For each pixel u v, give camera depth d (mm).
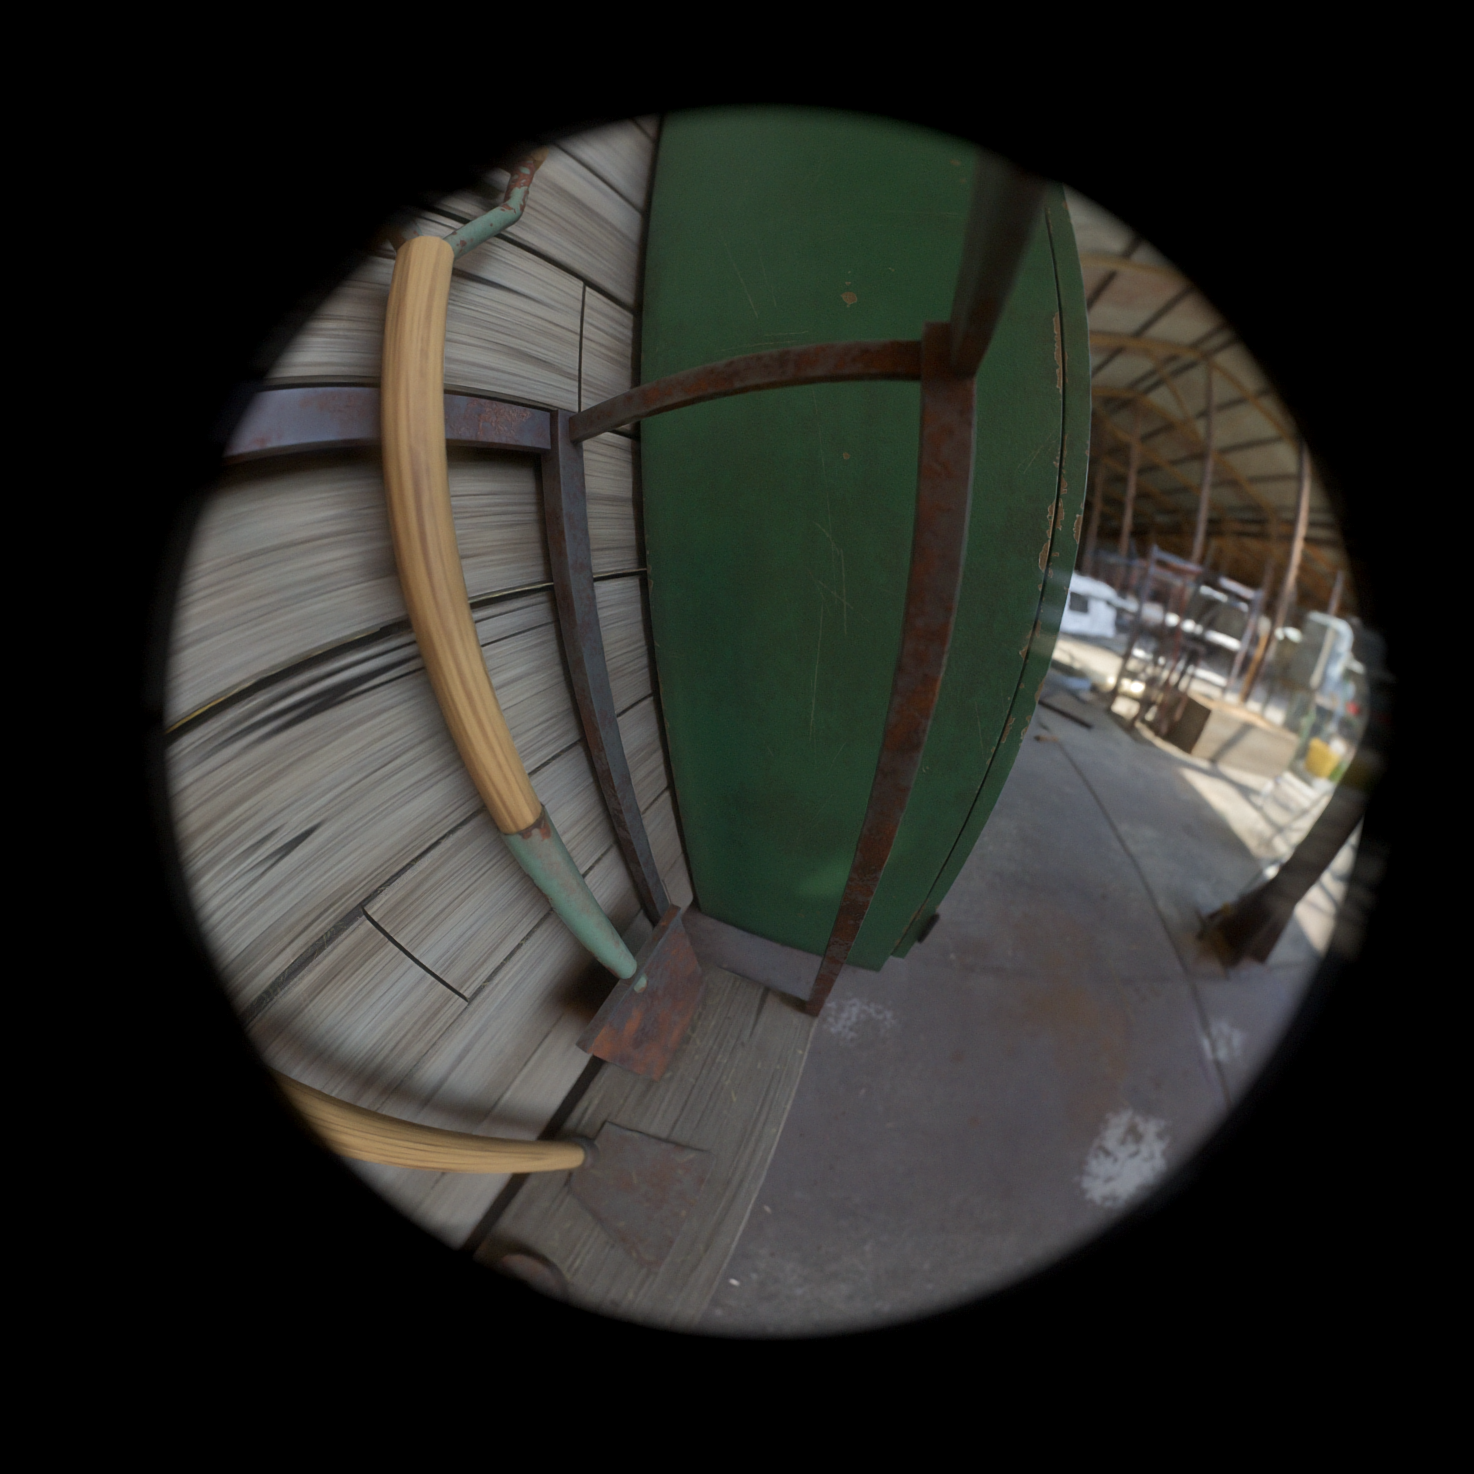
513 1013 229
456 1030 164
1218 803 745
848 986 509
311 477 59
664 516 300
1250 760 852
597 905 247
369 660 121
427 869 166
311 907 81
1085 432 141
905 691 173
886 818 214
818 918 503
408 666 147
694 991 431
